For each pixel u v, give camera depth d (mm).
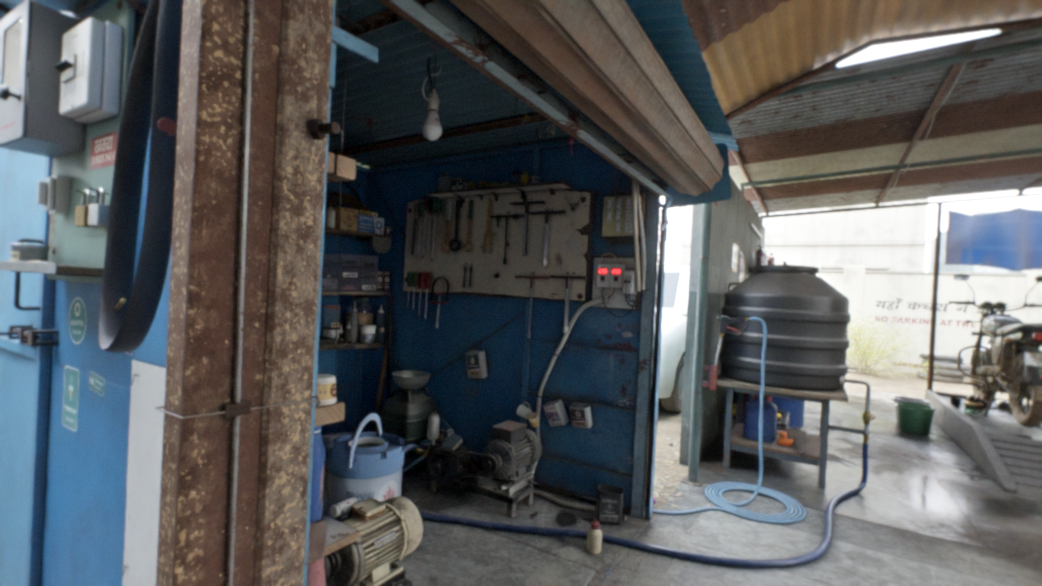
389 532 1672
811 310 3081
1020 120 3490
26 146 1159
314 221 517
